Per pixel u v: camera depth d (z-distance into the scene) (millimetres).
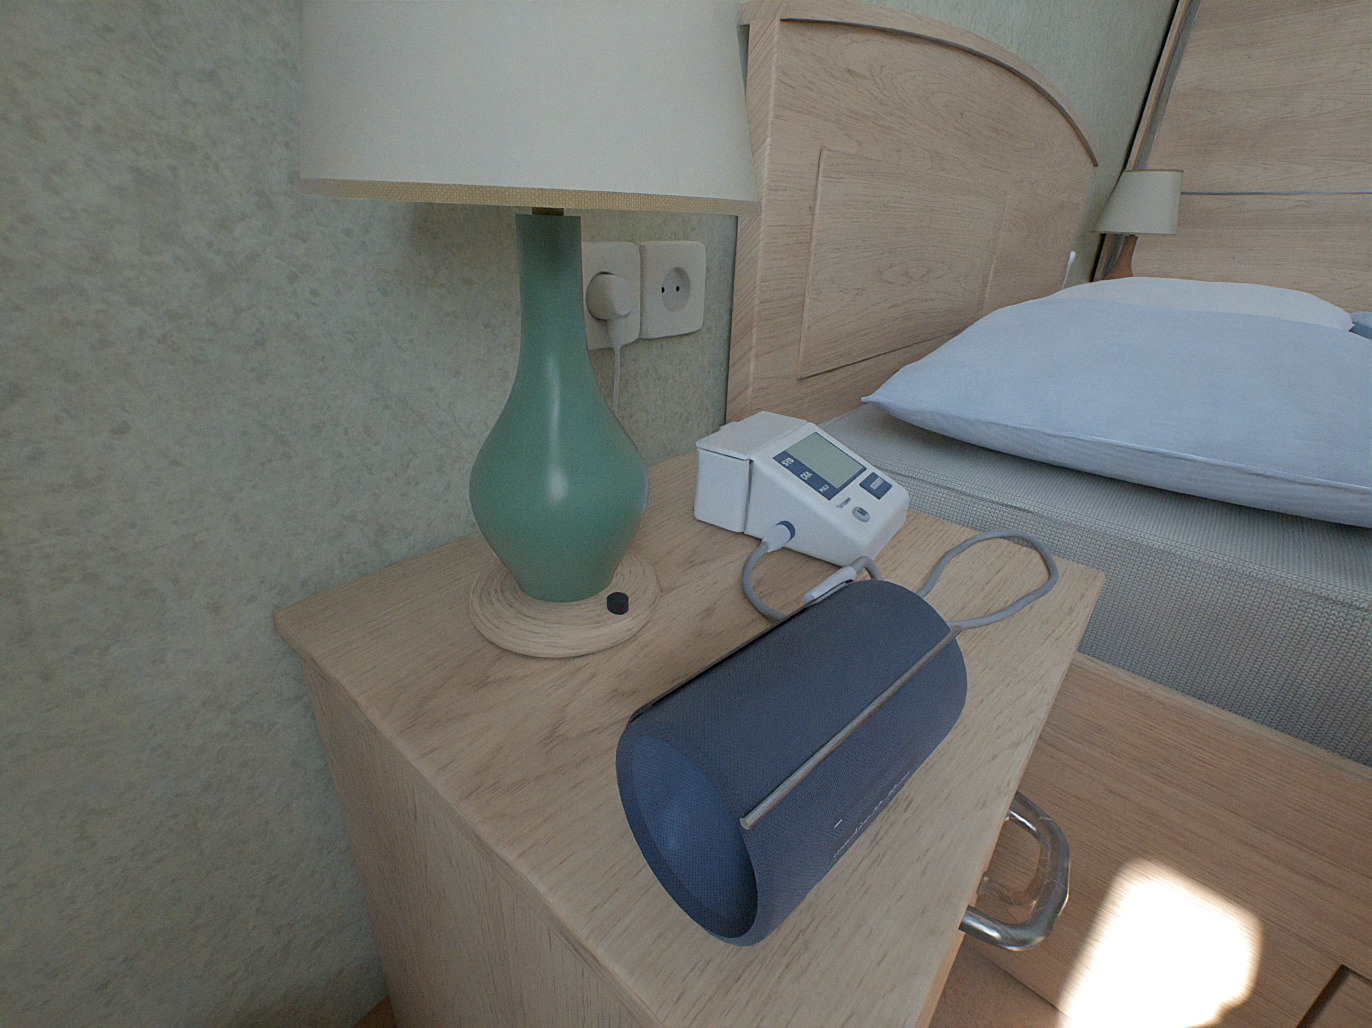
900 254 832
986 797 280
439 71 205
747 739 201
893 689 237
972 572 462
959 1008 642
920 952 220
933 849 256
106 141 286
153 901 399
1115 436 518
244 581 382
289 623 371
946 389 578
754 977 210
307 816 462
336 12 213
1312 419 468
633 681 340
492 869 283
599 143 217
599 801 270
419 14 202
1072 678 532
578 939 221
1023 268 1326
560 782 278
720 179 251
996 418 558
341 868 499
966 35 785
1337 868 456
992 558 482
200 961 434
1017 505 569
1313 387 492
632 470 349
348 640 359
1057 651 380
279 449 375
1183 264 2123
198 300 326
